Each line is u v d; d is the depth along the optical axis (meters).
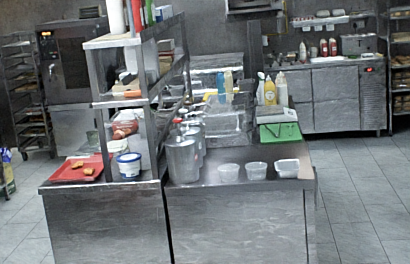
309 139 6.148
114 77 6.188
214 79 5.862
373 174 4.928
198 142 2.963
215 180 2.785
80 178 2.840
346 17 5.990
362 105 5.814
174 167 2.764
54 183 2.871
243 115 3.742
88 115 5.877
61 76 5.749
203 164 3.049
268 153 3.122
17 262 3.965
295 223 2.748
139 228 2.834
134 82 2.859
